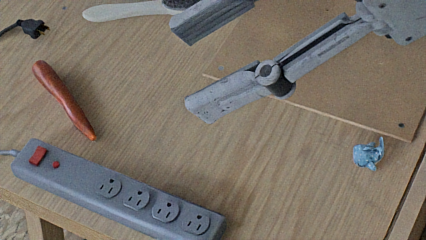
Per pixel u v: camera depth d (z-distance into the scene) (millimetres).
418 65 1148
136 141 1139
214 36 1258
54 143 1158
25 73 1264
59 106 1206
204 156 1103
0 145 1170
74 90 1223
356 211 1006
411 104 1102
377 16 495
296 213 1019
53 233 1633
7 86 1250
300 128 1111
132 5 1319
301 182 1050
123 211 1024
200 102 551
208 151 1108
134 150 1128
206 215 1001
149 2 1317
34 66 1235
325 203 1022
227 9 591
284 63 527
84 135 1160
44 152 1100
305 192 1038
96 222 1055
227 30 1262
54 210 1078
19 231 2088
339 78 1155
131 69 1236
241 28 1254
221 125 1135
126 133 1151
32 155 1102
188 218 999
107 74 1236
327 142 1087
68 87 1229
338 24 512
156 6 1308
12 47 1309
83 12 1327
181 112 1163
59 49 1289
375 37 1198
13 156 1134
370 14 499
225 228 1006
